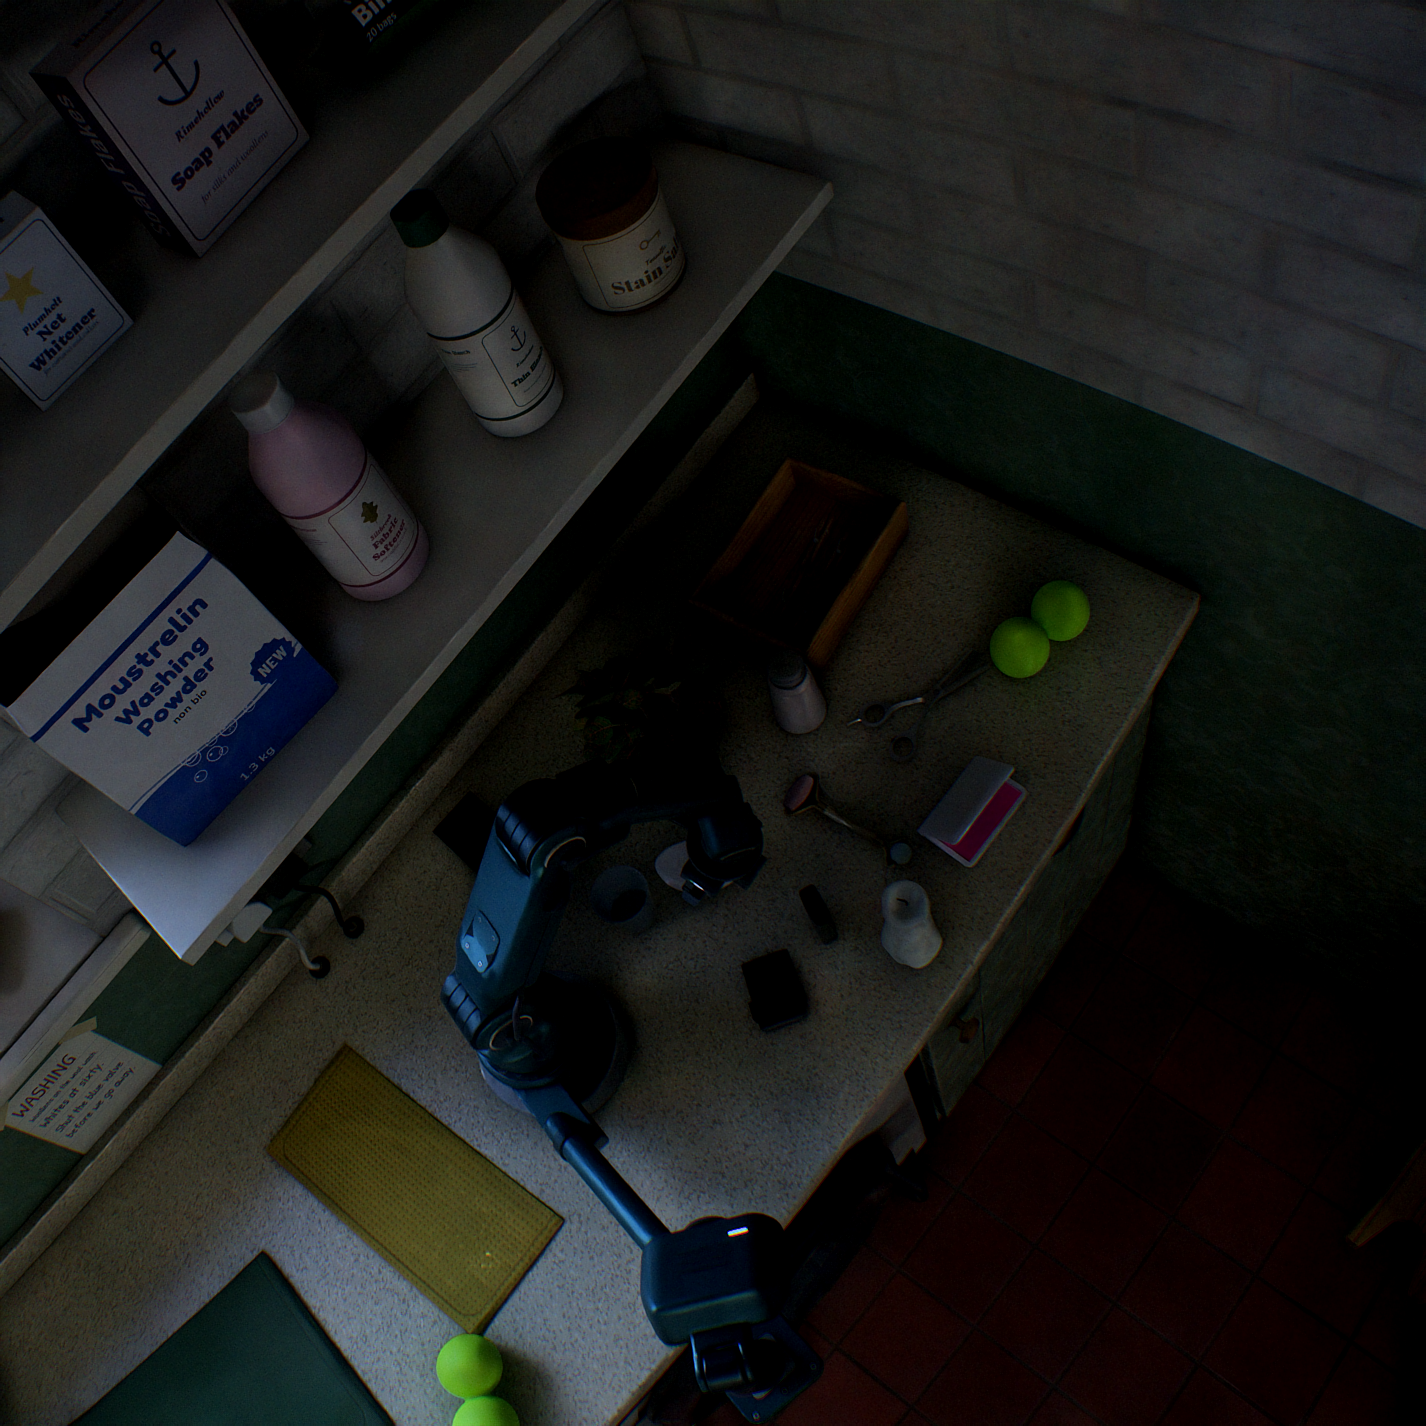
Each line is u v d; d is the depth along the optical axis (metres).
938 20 0.898
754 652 1.385
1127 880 1.855
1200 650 1.284
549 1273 1.110
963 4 0.866
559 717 1.456
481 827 1.410
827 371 1.439
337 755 1.010
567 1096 1.118
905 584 1.355
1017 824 1.158
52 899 1.149
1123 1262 1.544
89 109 0.732
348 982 1.379
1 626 0.734
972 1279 1.631
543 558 1.440
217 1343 1.189
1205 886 1.715
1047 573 1.285
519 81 1.121
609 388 1.103
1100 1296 1.532
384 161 0.802
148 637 0.893
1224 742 1.382
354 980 1.377
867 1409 1.587
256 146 0.828
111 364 0.806
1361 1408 1.303
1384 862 1.276
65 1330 1.266
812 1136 1.083
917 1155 1.774
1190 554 1.173
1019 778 1.182
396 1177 1.225
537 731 1.458
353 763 1.006
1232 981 1.689
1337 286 0.786
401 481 1.147
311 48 0.933
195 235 0.820
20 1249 1.303
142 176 0.775
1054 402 1.165
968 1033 1.317
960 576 1.330
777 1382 0.701
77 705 0.881
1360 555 0.967
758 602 1.413
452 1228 1.171
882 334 1.299
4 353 0.772
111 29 0.724
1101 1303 1.526
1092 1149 1.657
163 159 0.781
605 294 1.124
